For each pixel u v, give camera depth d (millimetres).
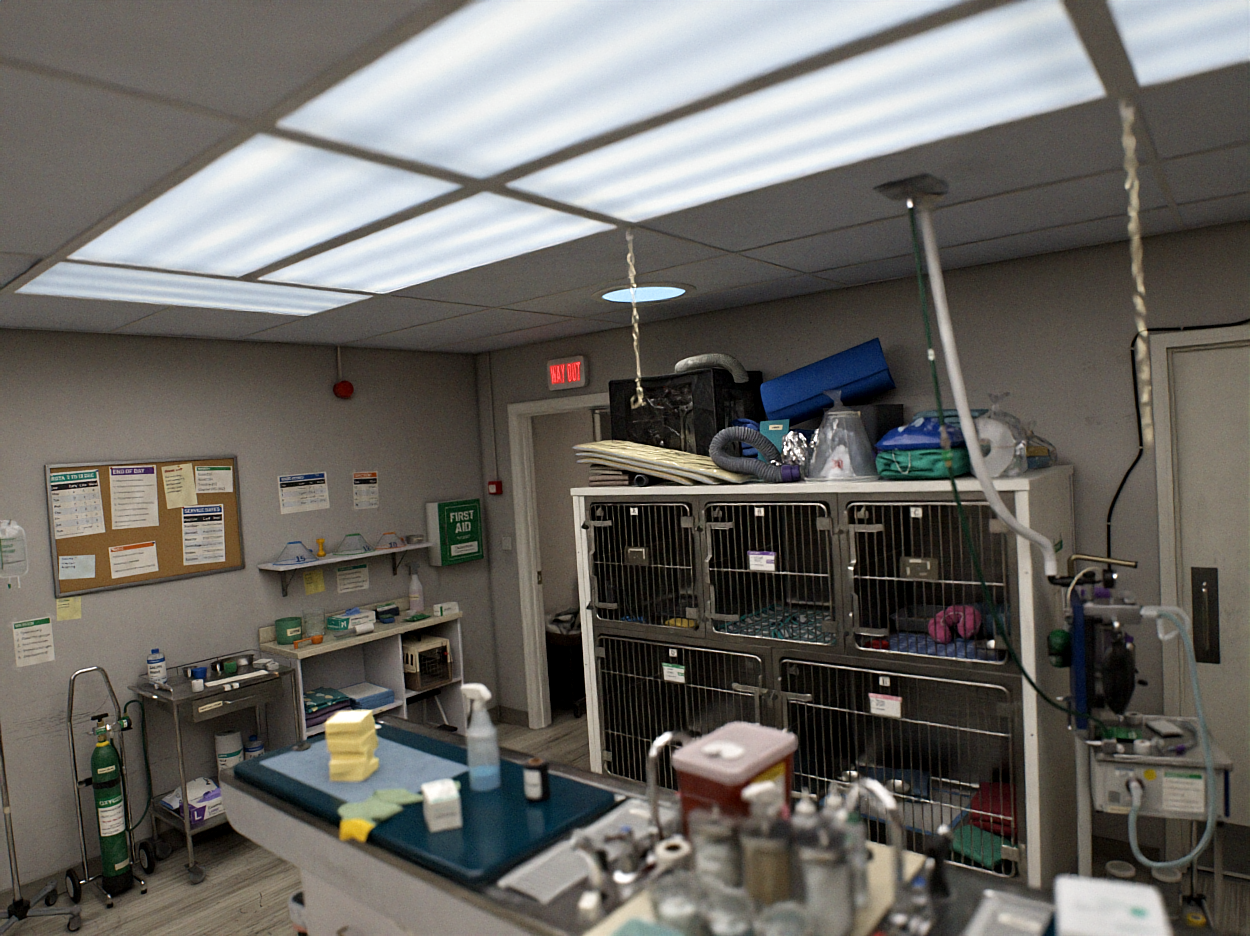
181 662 3945
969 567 3440
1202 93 1685
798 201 2377
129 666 3757
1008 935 1544
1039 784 2655
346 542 4527
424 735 2720
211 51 1281
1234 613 2993
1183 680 3077
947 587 3504
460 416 5392
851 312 3816
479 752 2155
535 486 5917
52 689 3501
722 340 4272
